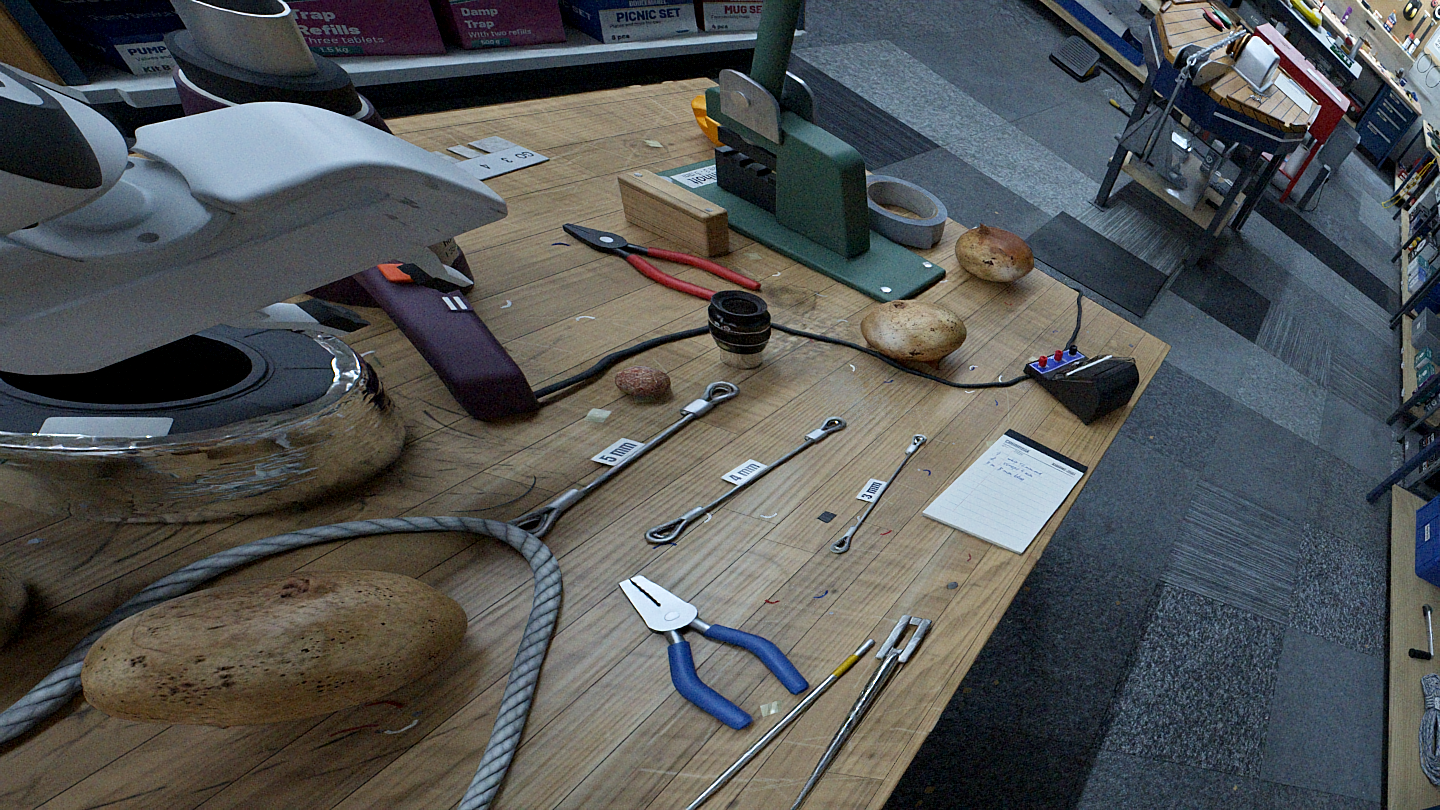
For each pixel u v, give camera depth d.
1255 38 2.257
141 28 0.861
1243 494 2.123
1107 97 3.250
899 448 0.660
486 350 0.447
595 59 1.362
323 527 0.379
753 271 0.665
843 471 0.609
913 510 0.633
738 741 0.452
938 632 0.583
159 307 0.292
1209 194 2.908
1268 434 2.437
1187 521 1.873
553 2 1.263
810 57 1.940
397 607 0.350
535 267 0.536
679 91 0.732
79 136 0.209
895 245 0.801
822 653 0.515
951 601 0.607
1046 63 3.005
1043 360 0.827
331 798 0.336
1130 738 1.375
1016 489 0.717
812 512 0.570
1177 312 2.506
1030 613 1.387
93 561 0.329
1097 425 0.872
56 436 0.300
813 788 0.465
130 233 0.270
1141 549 1.697
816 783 0.467
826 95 1.891
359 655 0.331
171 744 0.316
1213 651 1.661
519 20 1.228
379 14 1.051
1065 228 2.315
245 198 0.283
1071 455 0.810
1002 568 0.660
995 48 2.756
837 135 1.827
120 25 0.849
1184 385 2.256
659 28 1.476
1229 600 1.803
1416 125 7.252
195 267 0.292
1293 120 2.430
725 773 0.435
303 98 0.365
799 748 0.472
